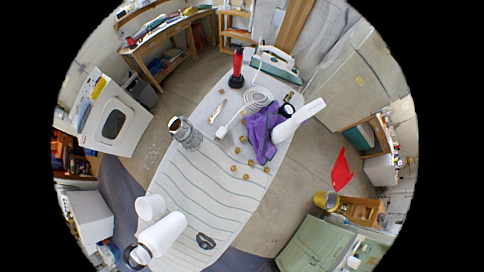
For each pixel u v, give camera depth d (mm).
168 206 339
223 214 347
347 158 1376
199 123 402
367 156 1193
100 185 1036
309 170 1303
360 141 1201
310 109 187
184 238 318
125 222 988
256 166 383
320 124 1444
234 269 987
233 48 1485
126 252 73
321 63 406
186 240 316
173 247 303
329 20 140
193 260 296
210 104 418
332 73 712
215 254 312
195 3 739
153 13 465
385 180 817
